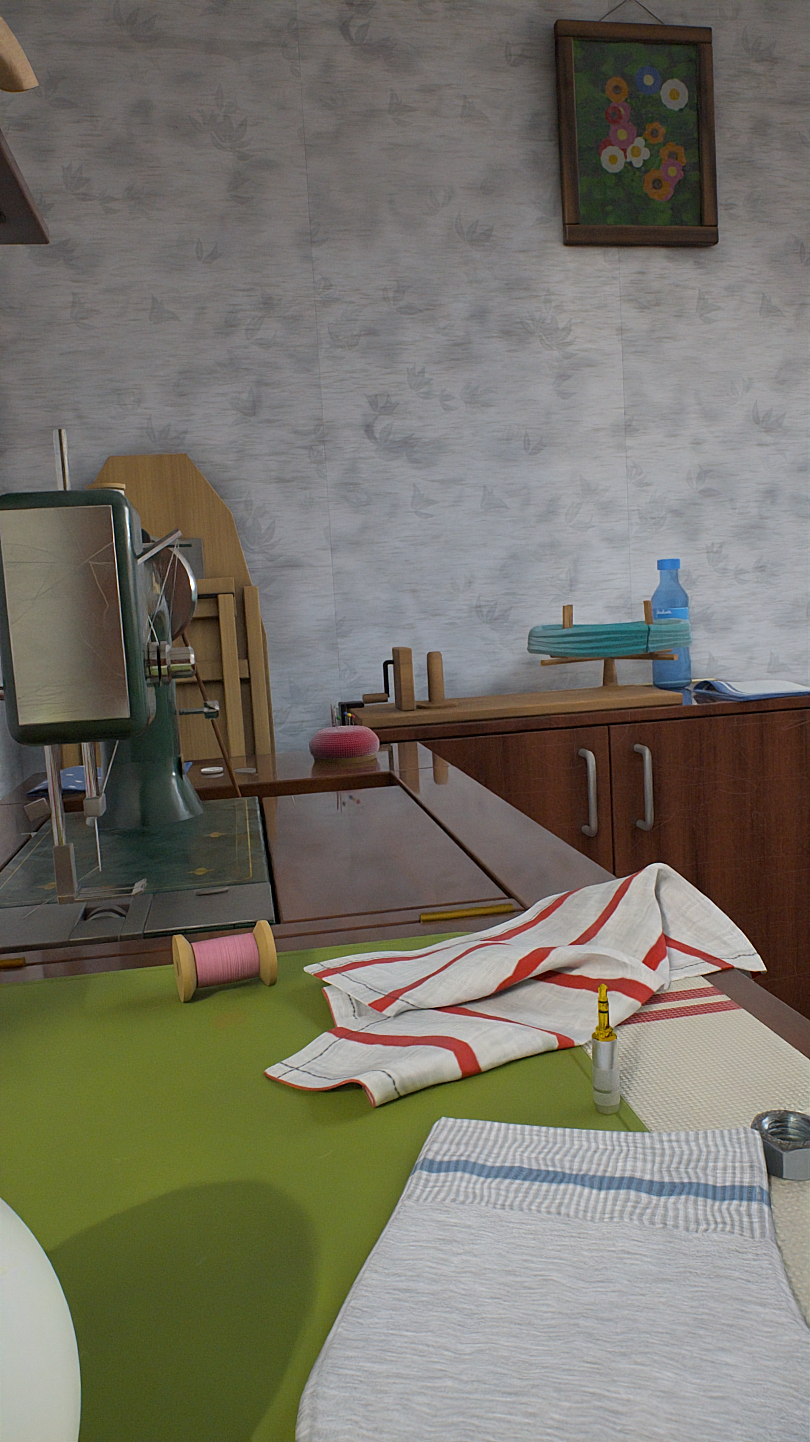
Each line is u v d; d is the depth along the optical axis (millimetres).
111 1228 266
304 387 1632
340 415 1647
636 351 1724
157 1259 252
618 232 1677
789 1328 208
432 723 1365
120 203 1554
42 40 1509
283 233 1601
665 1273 228
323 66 1585
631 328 1718
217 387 1608
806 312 1771
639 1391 191
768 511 1797
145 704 527
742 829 1446
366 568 1681
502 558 1720
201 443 1613
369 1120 316
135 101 1542
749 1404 188
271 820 794
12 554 500
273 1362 215
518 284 1676
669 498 1762
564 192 1656
